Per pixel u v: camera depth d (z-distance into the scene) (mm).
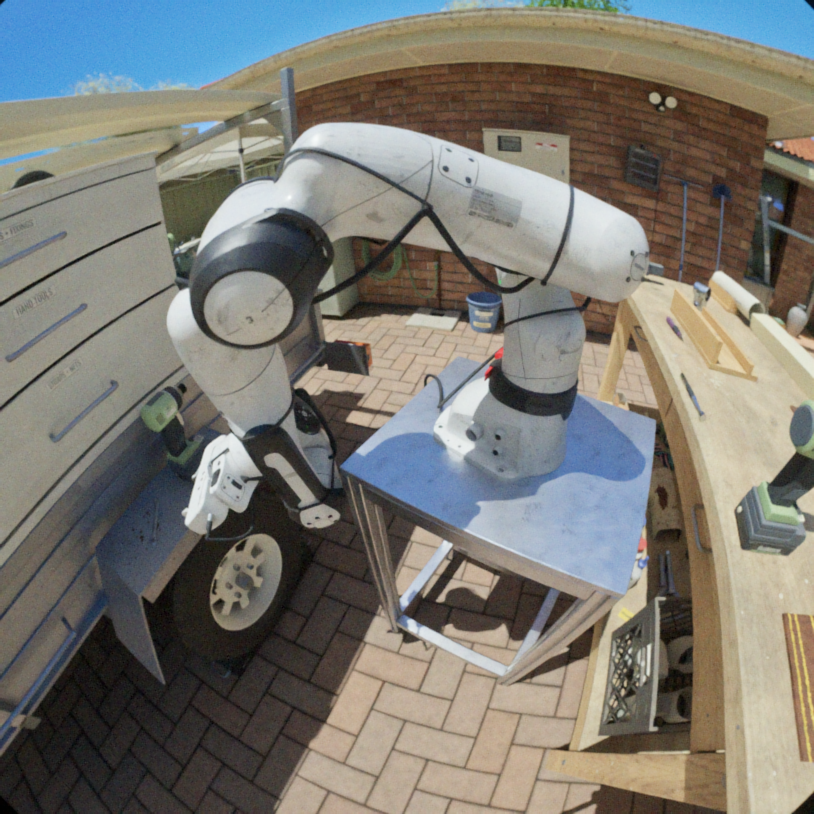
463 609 1101
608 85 1430
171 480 743
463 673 901
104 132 516
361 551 1324
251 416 389
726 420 503
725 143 1257
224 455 507
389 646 998
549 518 446
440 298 2985
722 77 825
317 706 805
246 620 909
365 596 1161
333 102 2169
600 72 1387
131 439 672
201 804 436
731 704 161
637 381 2118
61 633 423
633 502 443
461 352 2504
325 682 882
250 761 602
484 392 520
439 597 1146
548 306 407
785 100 699
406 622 953
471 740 694
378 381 2268
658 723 475
